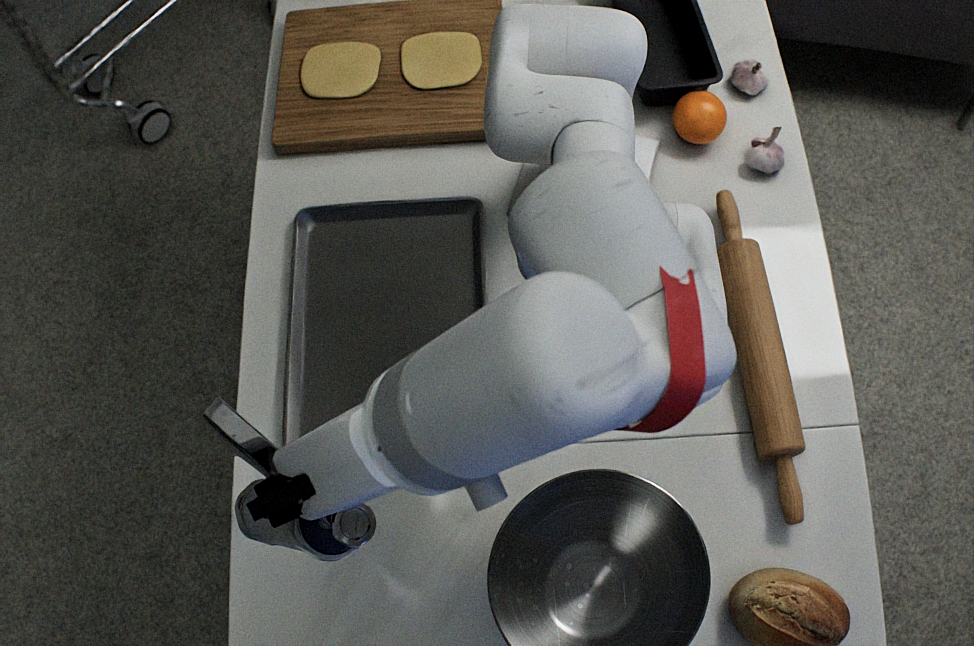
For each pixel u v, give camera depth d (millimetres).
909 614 1789
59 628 1856
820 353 1130
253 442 574
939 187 2181
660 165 1244
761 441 1047
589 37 935
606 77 956
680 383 415
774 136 1188
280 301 1191
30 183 2313
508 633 940
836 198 2178
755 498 1064
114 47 2127
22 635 1850
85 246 2224
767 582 960
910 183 2188
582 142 873
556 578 1040
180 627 1854
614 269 427
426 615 1031
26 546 1930
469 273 1192
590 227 428
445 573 1049
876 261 2108
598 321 393
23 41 1983
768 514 1056
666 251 433
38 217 2268
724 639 1003
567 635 1010
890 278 2089
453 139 1261
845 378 1115
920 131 2249
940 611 1785
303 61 1298
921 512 1872
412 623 1028
